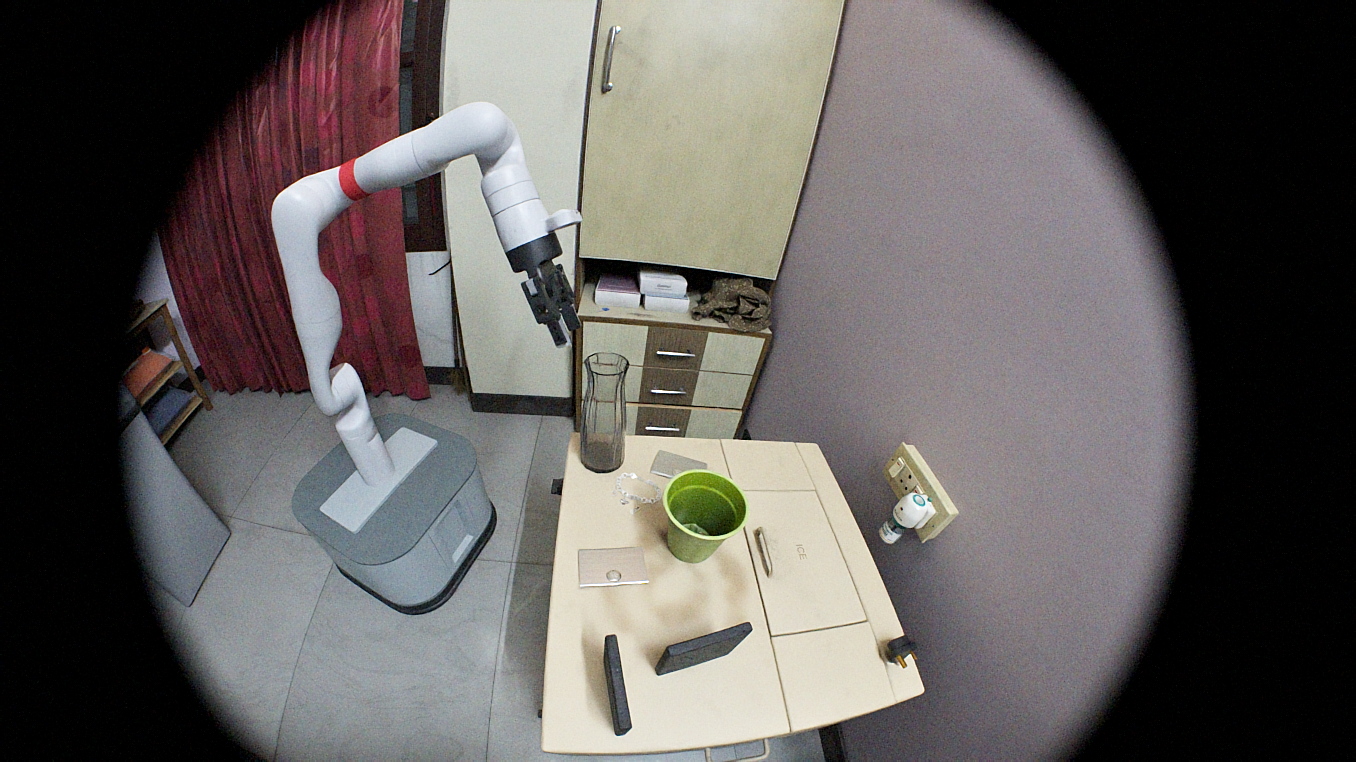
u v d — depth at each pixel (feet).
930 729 1.498
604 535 1.835
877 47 1.933
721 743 1.154
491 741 2.199
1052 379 1.182
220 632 1.956
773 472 2.333
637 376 4.447
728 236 3.781
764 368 4.586
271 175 2.616
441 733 2.144
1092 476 0.960
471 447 3.262
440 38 2.417
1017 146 1.128
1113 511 0.837
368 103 2.423
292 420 4.294
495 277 3.868
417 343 4.458
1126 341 0.794
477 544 3.401
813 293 3.425
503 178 1.304
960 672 1.446
